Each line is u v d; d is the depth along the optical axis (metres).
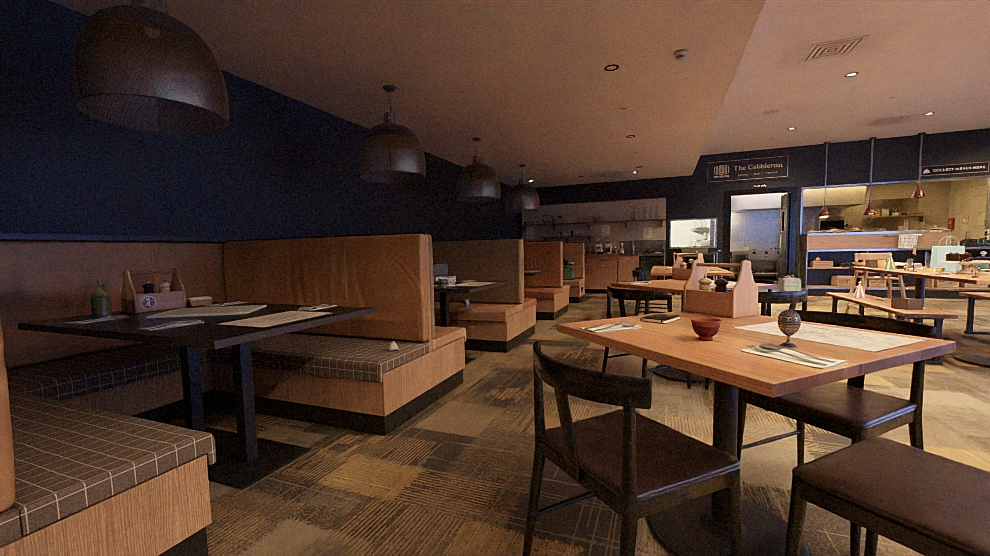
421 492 1.810
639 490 0.998
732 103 5.791
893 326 1.595
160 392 2.585
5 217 2.345
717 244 9.083
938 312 3.450
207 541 1.528
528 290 6.194
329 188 4.628
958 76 5.008
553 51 3.287
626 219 9.740
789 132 7.359
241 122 3.654
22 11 2.400
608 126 5.347
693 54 3.389
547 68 3.593
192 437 1.390
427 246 2.762
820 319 1.810
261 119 3.836
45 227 2.498
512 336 4.363
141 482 1.249
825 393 1.603
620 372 3.490
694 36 3.099
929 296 7.603
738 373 0.978
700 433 2.323
